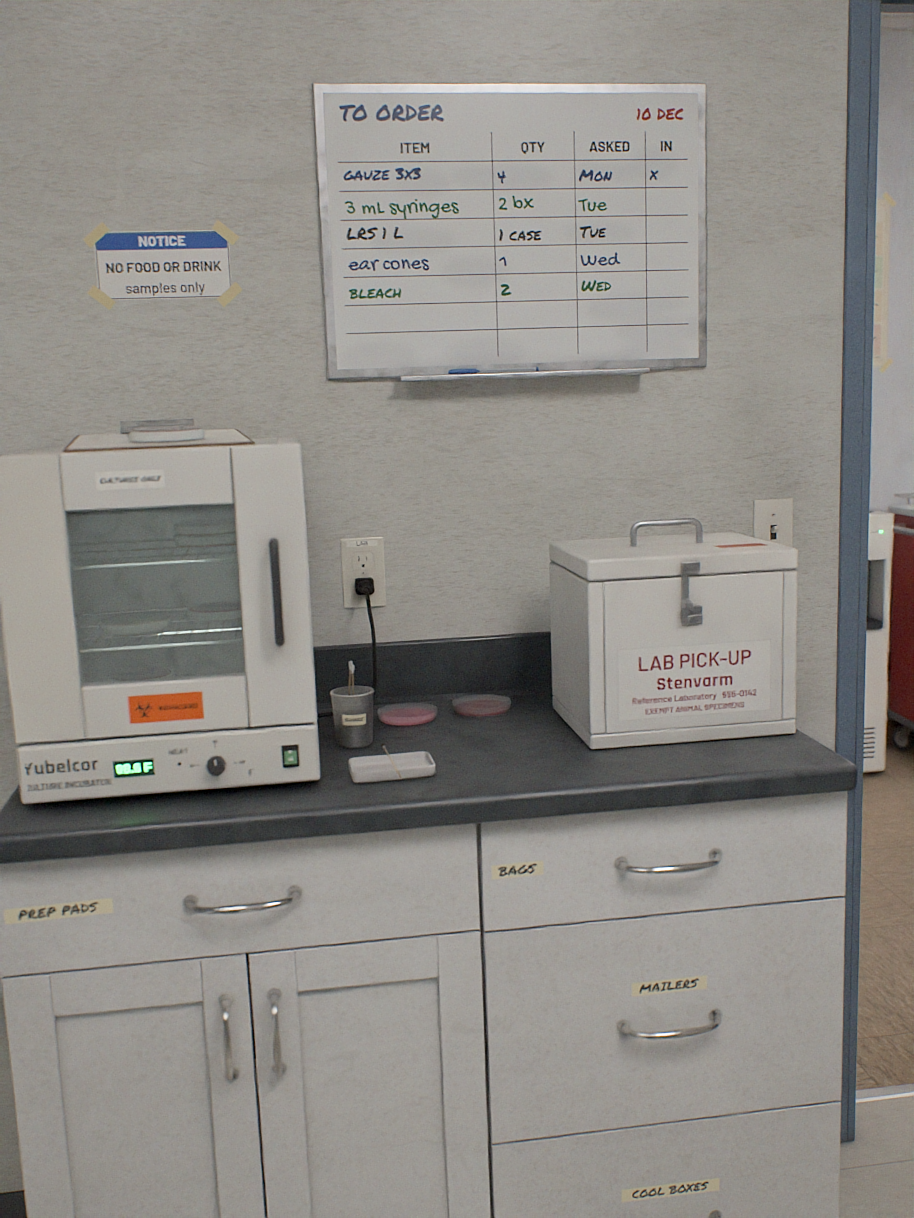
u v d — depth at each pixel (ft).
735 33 6.102
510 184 6.023
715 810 5.044
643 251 6.177
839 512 6.609
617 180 6.098
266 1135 4.989
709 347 6.354
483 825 4.902
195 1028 4.892
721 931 5.142
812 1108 5.356
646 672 5.319
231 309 5.964
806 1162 5.399
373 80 5.883
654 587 5.259
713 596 5.307
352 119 5.860
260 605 4.775
